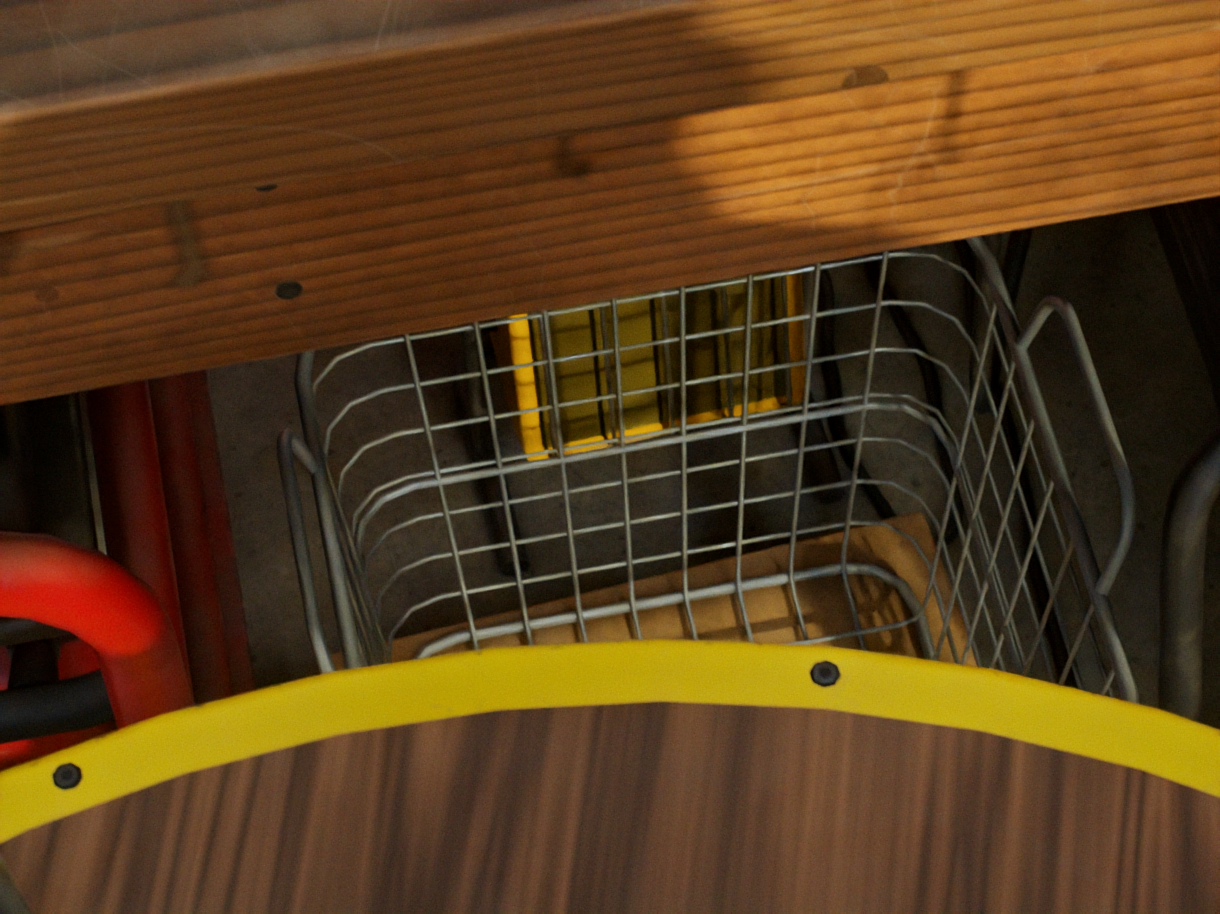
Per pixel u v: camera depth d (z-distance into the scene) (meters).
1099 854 0.605
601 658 0.631
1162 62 0.737
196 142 0.660
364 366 1.772
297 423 1.752
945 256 1.807
